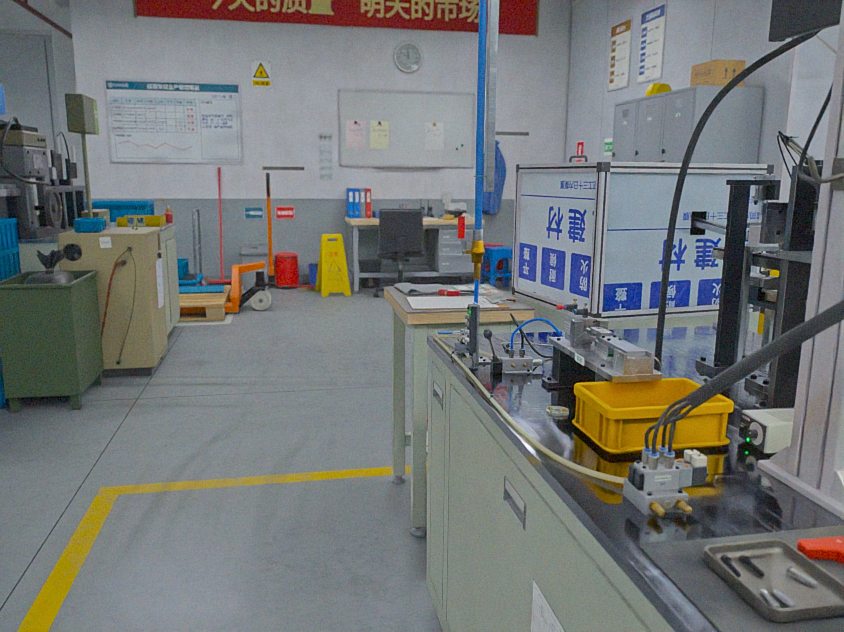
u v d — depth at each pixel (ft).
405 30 24.606
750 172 7.281
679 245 7.208
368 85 24.728
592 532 2.829
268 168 24.616
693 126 15.356
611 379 3.820
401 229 22.134
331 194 25.217
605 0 22.932
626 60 21.635
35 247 12.968
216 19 23.331
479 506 4.582
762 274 5.254
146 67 23.253
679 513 2.891
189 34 23.308
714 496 3.049
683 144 15.760
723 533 2.731
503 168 26.191
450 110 25.418
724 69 15.469
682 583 2.377
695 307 7.378
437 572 6.001
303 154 24.760
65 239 13.040
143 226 15.025
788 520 2.839
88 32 22.725
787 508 2.943
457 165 25.858
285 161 24.688
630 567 2.518
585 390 3.727
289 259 24.467
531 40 25.519
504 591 4.092
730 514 2.886
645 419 3.478
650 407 3.459
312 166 24.899
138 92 23.338
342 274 23.389
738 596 2.302
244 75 23.882
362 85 24.689
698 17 17.890
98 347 13.033
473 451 4.690
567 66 25.960
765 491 3.101
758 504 2.977
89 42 22.787
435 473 5.956
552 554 3.312
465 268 24.454
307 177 24.940
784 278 3.952
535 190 8.041
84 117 14.432
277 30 23.805
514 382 4.721
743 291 4.980
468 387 4.717
